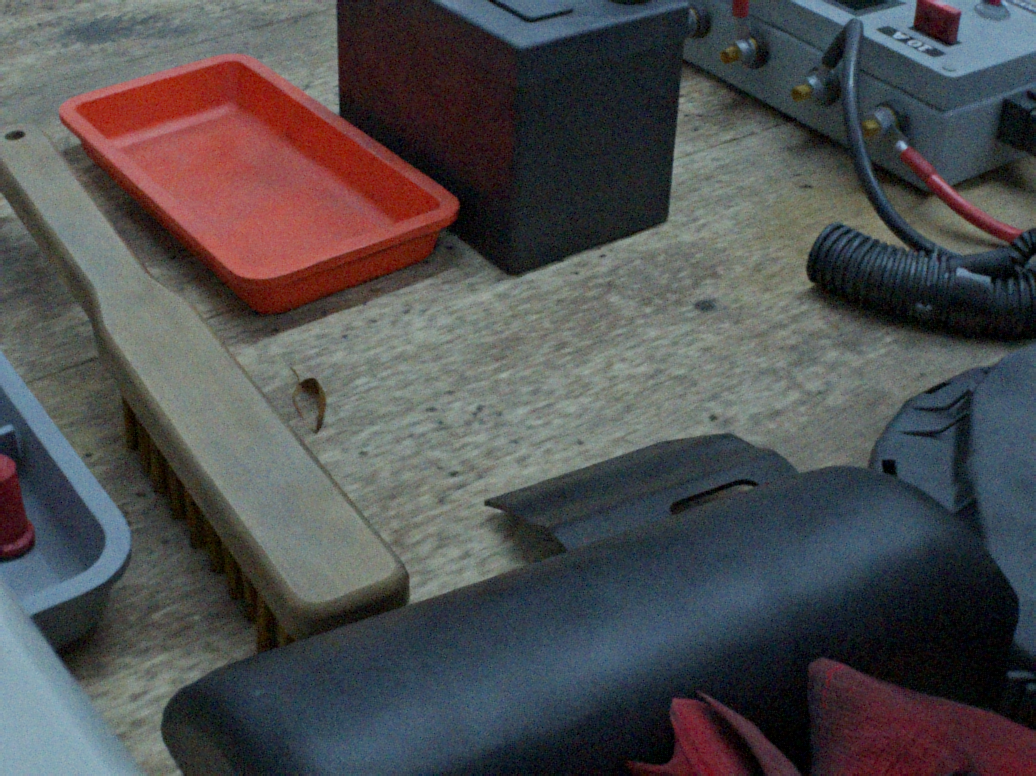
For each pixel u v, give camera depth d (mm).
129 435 435
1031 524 386
